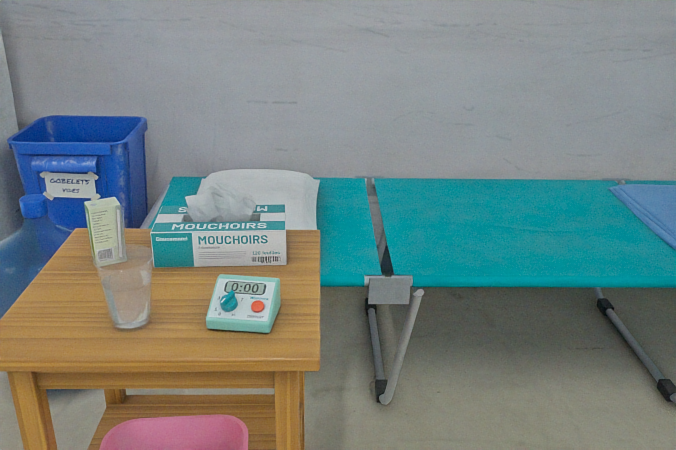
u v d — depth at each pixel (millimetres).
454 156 2149
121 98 2041
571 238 1643
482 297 2157
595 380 1765
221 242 1095
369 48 2002
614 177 2195
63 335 917
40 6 1926
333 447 1516
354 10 1957
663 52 2034
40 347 889
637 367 1822
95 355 875
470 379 1758
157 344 901
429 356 1850
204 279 1071
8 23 1942
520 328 1991
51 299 1004
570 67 2044
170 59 1998
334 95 2057
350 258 1510
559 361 1840
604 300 2095
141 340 909
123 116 1984
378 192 1898
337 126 2097
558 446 1533
